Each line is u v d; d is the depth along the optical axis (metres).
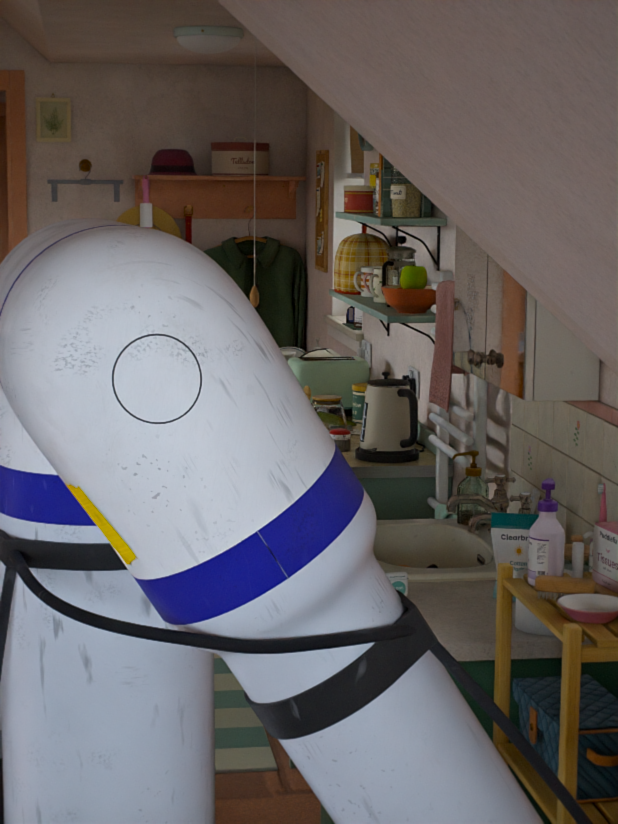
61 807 0.835
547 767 0.750
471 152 1.718
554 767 2.602
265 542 0.689
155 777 0.838
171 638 0.699
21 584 0.829
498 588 2.805
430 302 4.569
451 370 4.133
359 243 5.289
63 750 0.830
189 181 7.333
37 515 0.816
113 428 0.671
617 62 1.080
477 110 1.524
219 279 0.705
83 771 0.829
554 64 1.197
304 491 0.697
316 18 1.733
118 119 7.265
